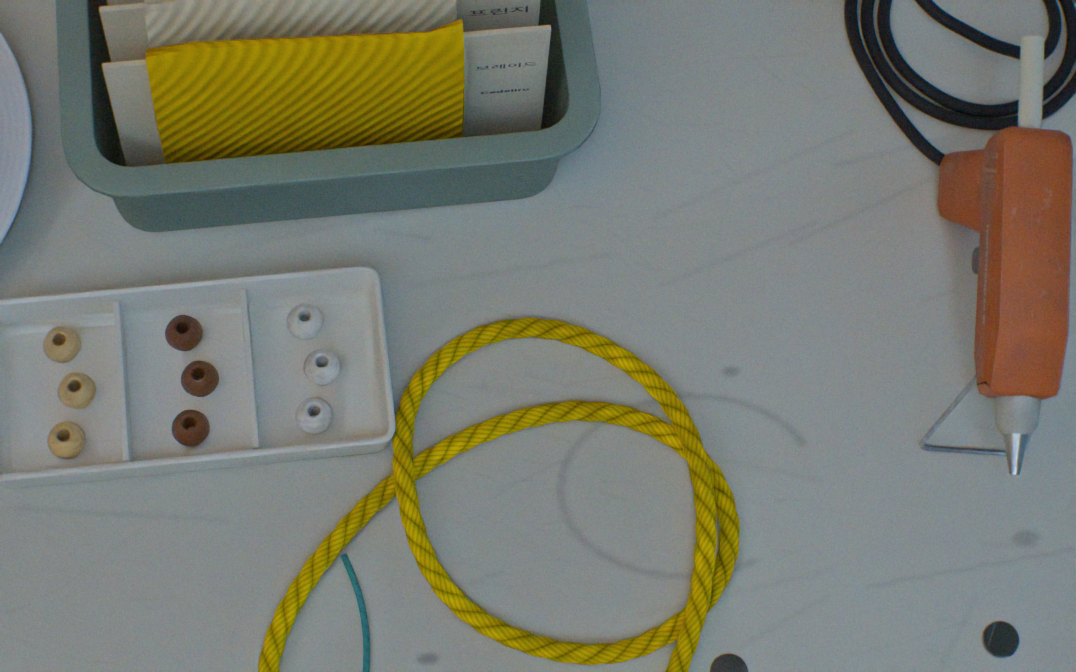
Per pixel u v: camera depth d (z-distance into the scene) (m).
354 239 1.028
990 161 0.933
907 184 1.057
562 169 1.049
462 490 0.984
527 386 1.005
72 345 0.980
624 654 0.950
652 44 1.079
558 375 1.008
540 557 0.974
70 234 1.020
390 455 0.988
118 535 0.966
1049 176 0.913
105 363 0.992
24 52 1.056
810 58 1.081
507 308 1.019
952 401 1.015
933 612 0.975
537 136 0.965
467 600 0.954
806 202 1.050
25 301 0.979
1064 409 1.017
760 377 1.014
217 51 0.912
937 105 1.075
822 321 1.027
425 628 0.958
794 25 1.088
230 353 0.998
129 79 0.927
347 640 0.954
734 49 1.080
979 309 0.936
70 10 0.975
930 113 1.068
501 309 1.019
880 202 1.053
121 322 0.985
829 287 1.034
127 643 0.947
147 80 0.929
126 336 0.998
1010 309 0.905
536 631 0.961
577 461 0.992
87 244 1.019
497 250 1.030
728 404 1.008
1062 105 1.075
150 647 0.947
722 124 1.064
